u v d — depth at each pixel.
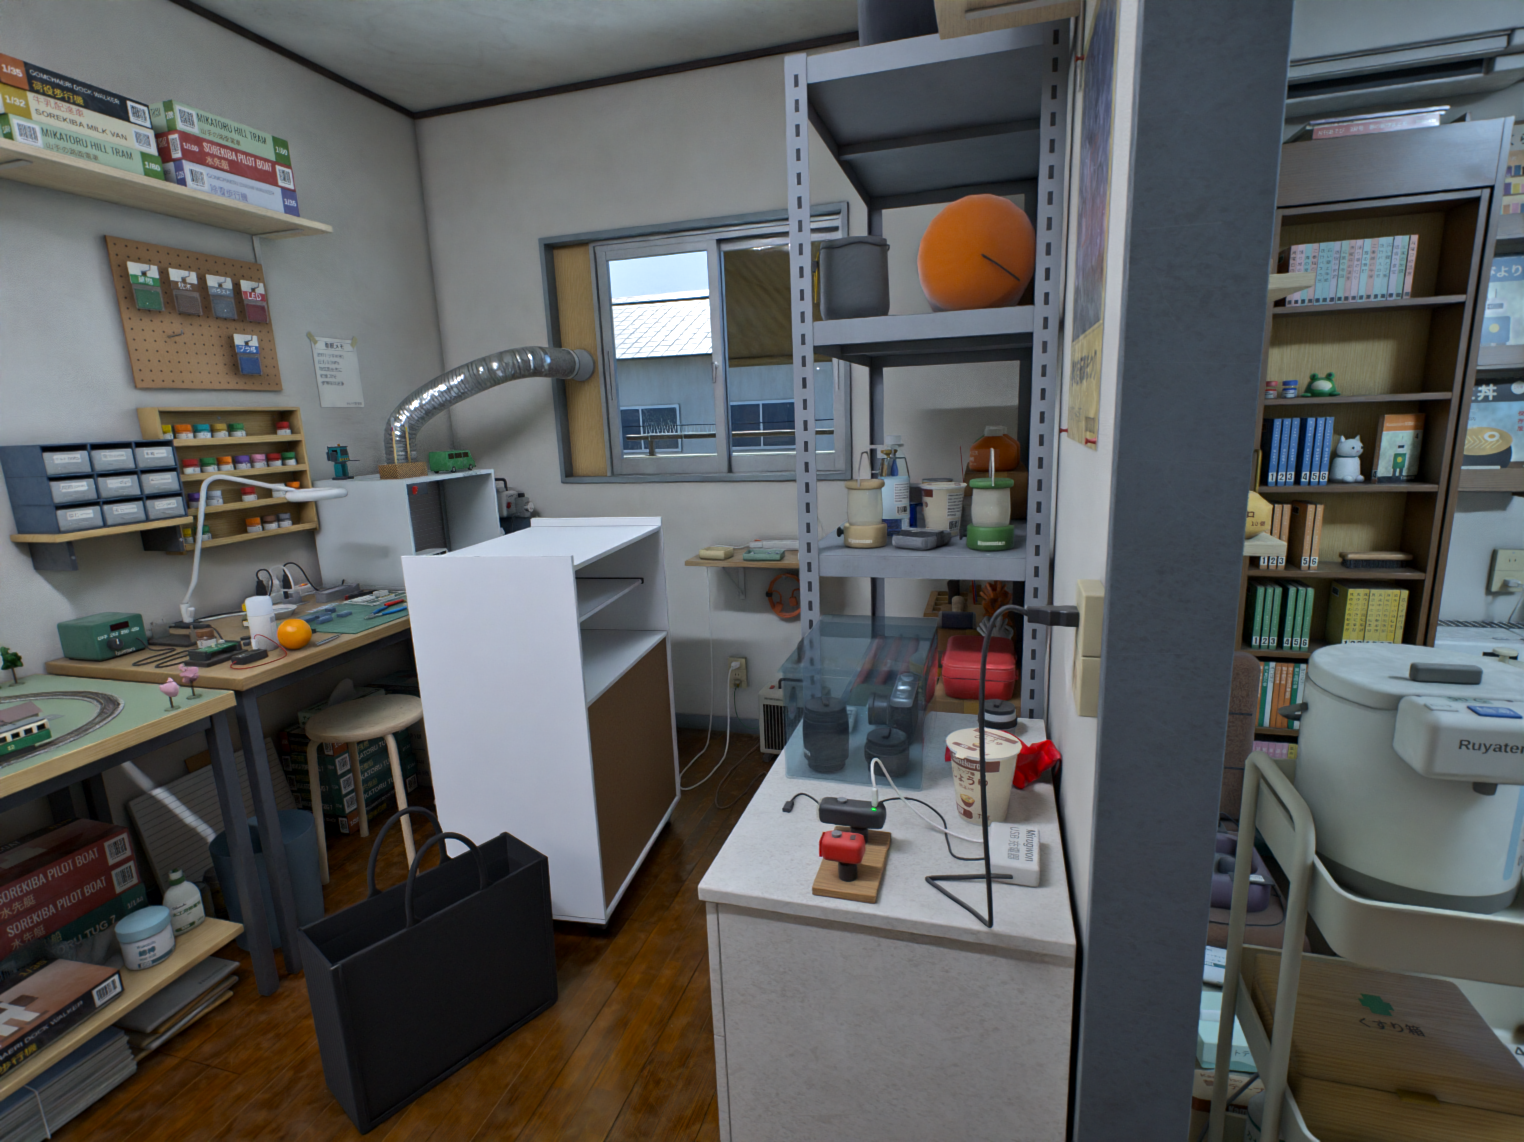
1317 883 0.798
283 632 1.739
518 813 1.759
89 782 1.816
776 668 2.881
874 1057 0.905
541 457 2.978
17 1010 1.351
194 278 2.032
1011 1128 0.872
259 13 2.111
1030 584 1.349
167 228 2.003
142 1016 1.559
